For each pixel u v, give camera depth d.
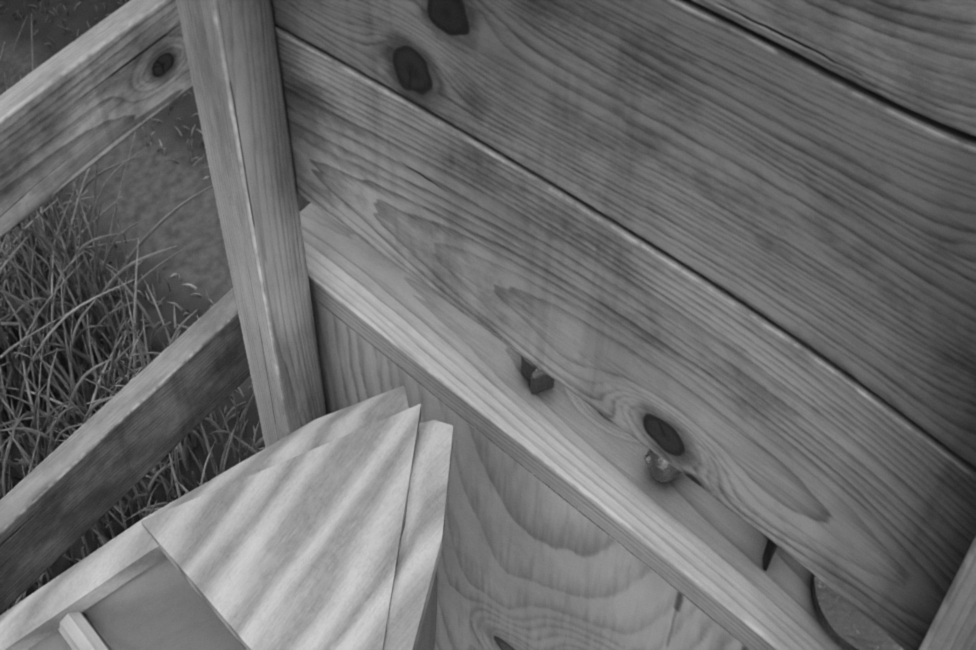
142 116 0.960
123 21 0.902
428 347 0.860
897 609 0.552
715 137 0.492
